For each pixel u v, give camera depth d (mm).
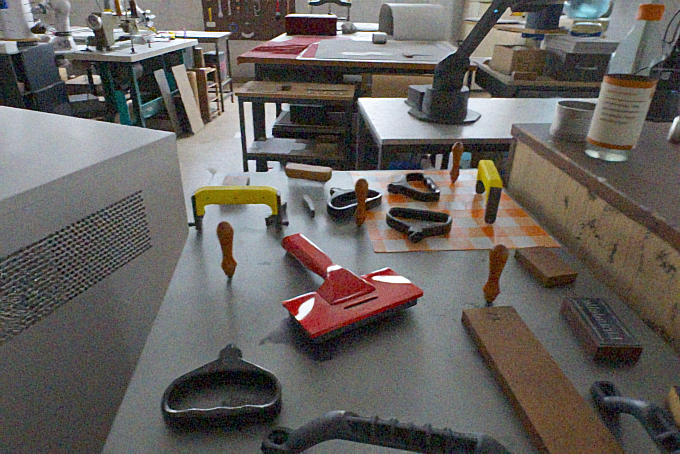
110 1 3934
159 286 1179
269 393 457
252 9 5987
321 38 3378
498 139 1202
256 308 575
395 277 602
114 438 409
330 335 517
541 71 2441
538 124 1003
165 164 1114
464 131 1245
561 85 2320
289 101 2261
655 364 505
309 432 381
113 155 970
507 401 455
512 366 475
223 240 597
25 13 3186
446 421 433
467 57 1282
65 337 939
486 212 783
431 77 2372
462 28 6225
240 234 743
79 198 907
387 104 1505
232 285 618
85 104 3995
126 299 1079
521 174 977
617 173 746
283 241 685
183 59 4300
